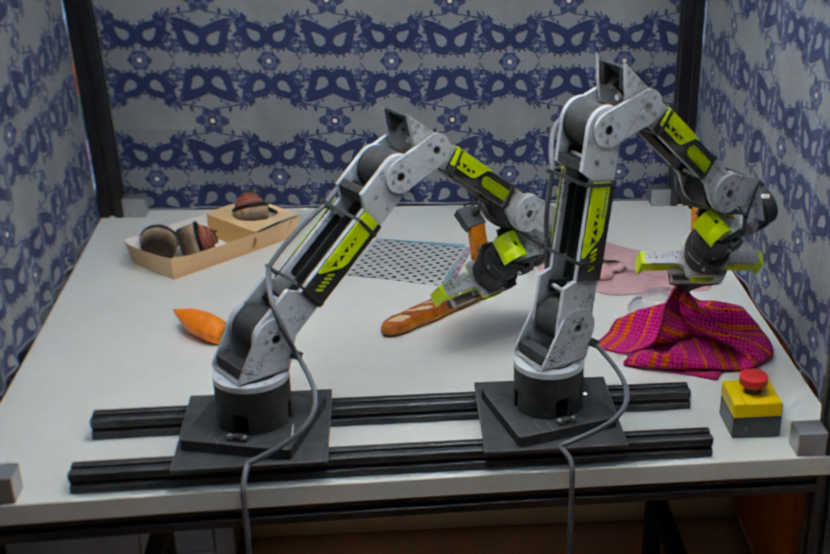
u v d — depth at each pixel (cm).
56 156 208.9
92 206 230.8
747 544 298.6
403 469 157.1
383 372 181.9
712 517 308.2
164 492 152.9
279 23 226.3
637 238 232.2
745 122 212.1
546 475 159.2
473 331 194.9
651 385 174.0
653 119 152.2
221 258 215.7
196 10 223.6
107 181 231.4
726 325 189.2
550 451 157.3
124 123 230.6
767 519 258.7
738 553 295.2
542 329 160.1
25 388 175.4
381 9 228.1
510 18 231.2
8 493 149.7
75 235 218.9
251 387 152.6
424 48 232.0
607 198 152.6
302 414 160.3
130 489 152.9
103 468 152.0
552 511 302.7
